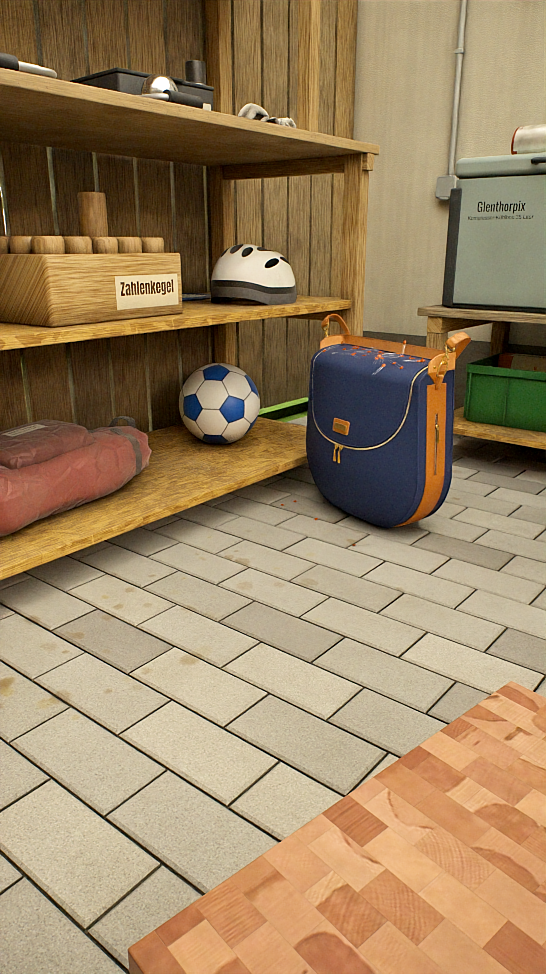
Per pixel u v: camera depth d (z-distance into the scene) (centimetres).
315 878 57.0
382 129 246.7
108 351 190.6
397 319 261.9
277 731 93.7
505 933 52.5
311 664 109.9
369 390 150.8
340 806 64.3
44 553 123.9
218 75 190.7
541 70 210.7
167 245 197.5
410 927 52.9
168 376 208.0
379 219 256.2
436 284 248.8
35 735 92.9
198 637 116.0
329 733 93.4
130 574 138.0
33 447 134.7
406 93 238.1
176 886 71.1
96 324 125.5
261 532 158.3
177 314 143.7
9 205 159.2
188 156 178.0
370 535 156.9
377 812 63.6
